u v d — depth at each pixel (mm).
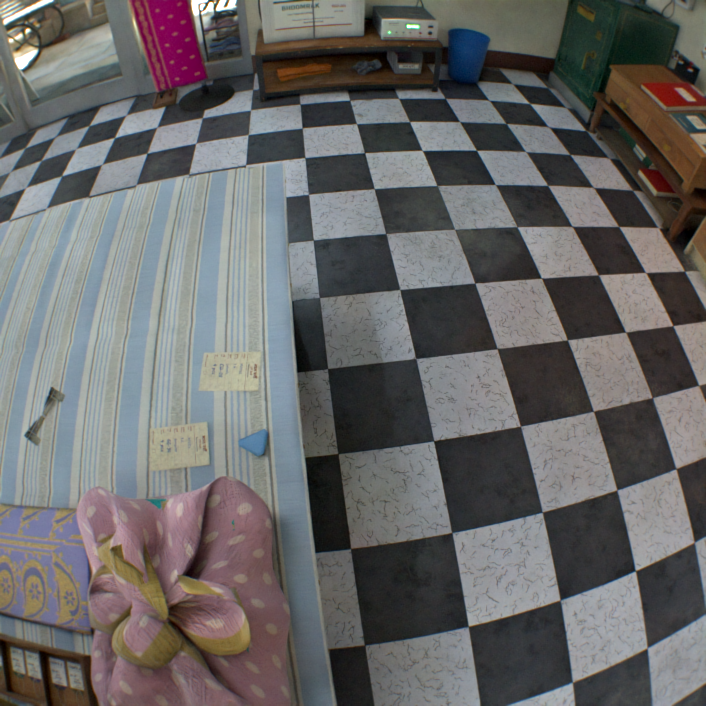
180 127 2022
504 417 1230
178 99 2203
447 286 1469
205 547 540
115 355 799
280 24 1848
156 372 785
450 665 882
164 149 1919
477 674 864
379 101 2111
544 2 2003
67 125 2182
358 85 2122
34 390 754
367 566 1024
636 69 1632
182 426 726
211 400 754
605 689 794
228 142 1919
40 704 412
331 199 1687
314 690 512
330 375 1299
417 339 1362
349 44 1903
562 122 2100
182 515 523
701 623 845
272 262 914
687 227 1640
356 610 965
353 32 1942
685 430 1186
